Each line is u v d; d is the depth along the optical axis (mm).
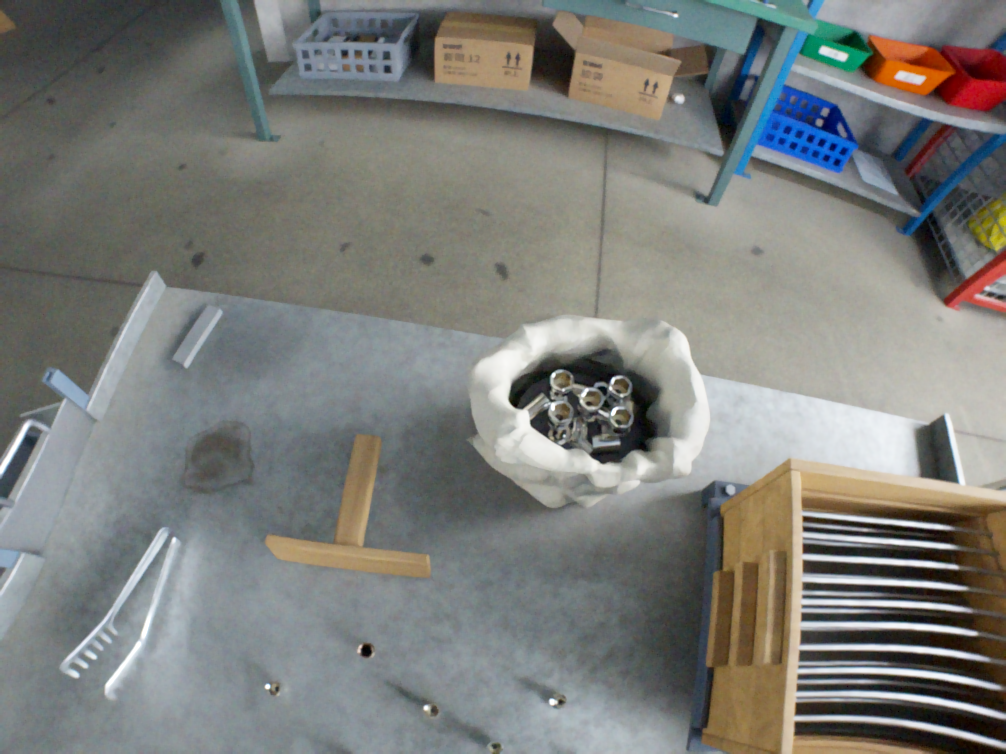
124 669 451
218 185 1707
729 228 1753
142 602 528
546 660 545
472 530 610
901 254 1826
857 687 475
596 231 1684
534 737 503
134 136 1865
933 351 1592
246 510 598
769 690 368
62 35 2300
